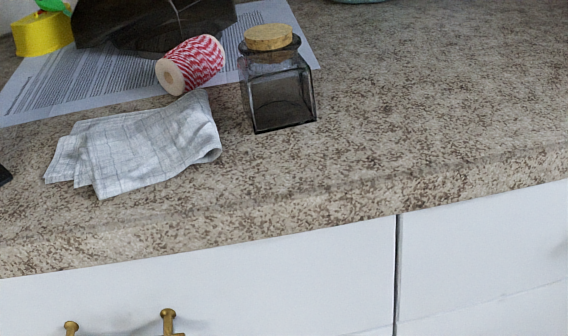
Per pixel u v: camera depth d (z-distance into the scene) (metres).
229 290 0.479
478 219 0.480
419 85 0.554
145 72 0.659
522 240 0.507
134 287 0.462
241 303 0.490
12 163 0.513
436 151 0.452
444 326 0.558
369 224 0.462
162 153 0.480
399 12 0.748
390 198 0.440
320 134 0.493
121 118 0.560
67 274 0.444
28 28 0.757
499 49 0.616
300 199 0.427
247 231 0.436
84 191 0.457
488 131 0.470
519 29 0.667
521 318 0.579
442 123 0.488
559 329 0.624
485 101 0.515
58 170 0.481
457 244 0.493
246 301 0.490
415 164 0.440
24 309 0.459
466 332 0.572
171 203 0.430
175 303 0.479
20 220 0.431
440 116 0.499
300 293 0.494
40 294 0.452
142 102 0.589
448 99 0.524
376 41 0.663
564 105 0.495
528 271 0.534
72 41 0.807
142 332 0.494
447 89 0.542
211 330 0.505
